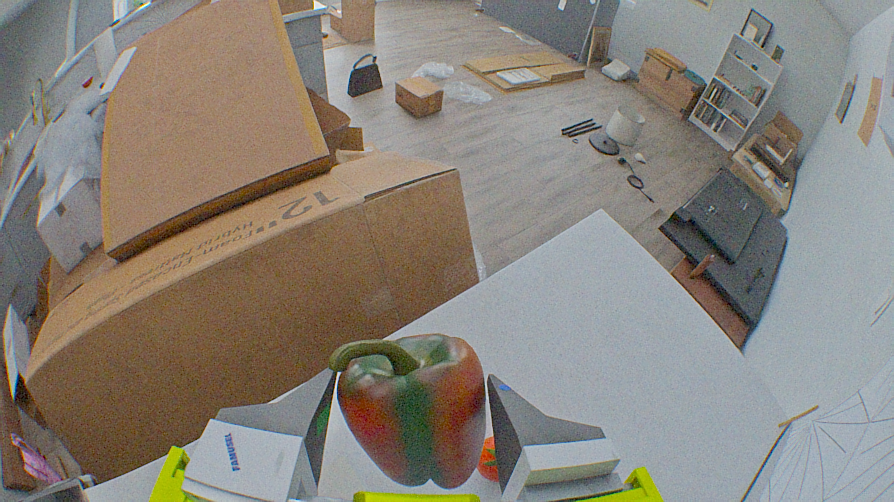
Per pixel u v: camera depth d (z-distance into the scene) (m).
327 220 0.511
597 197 2.112
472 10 4.365
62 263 0.716
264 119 0.713
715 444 0.409
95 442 0.348
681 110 3.068
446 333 0.485
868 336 0.298
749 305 1.058
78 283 0.761
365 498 0.077
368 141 2.157
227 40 0.736
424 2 4.415
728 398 0.458
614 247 0.624
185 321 0.434
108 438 0.373
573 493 0.104
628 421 0.431
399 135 2.229
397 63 2.917
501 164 2.170
